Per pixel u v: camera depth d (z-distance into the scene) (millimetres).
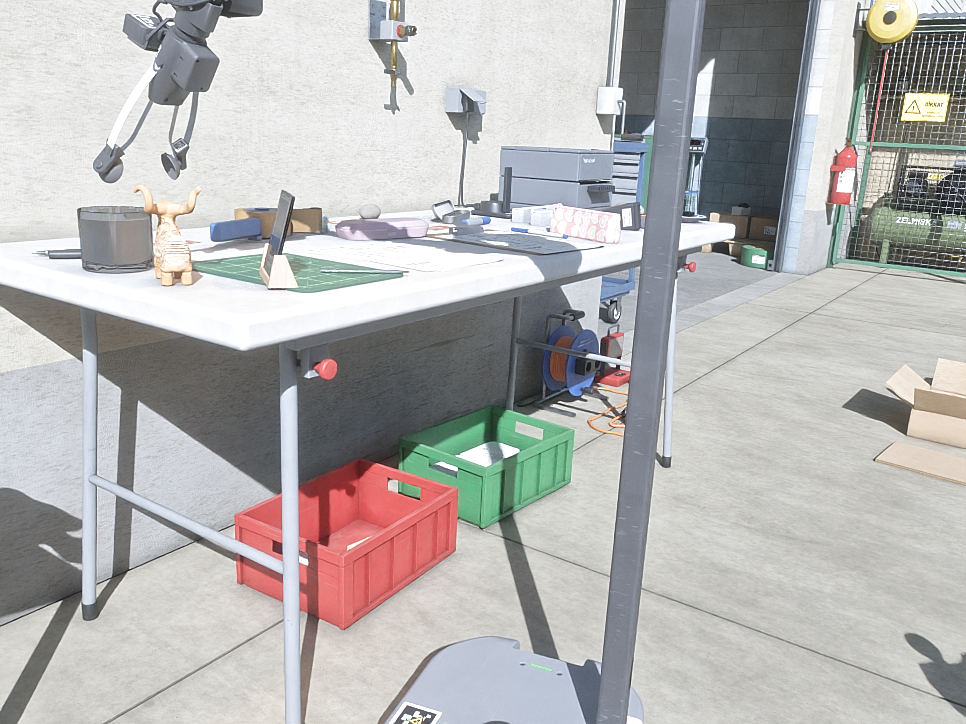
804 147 6294
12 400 1540
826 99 6142
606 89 3121
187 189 1761
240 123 1839
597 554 1987
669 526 2149
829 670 1589
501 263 1481
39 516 1627
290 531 1246
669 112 903
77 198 1568
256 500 2096
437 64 2351
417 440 2247
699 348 4016
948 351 4203
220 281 1193
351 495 2044
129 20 1072
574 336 3143
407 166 2329
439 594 1783
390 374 2443
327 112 2044
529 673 1282
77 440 1662
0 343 1502
